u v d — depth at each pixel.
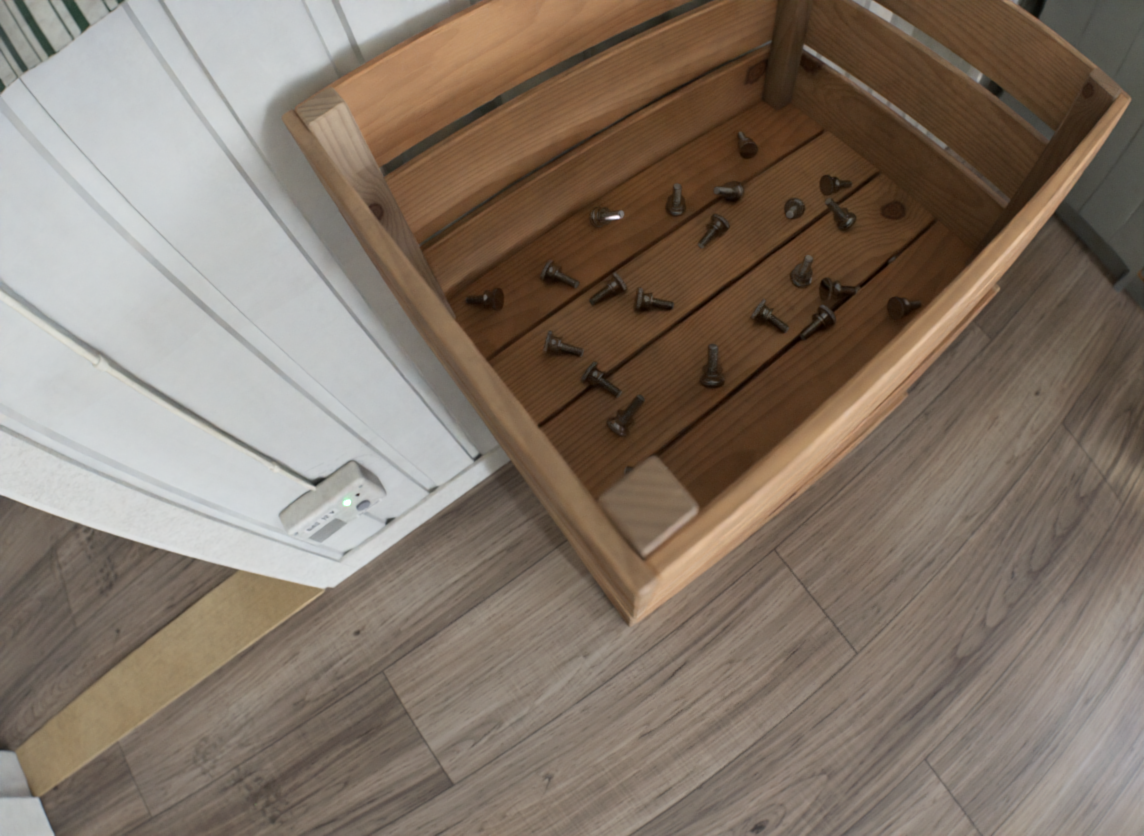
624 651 0.837
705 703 0.797
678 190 0.480
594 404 0.447
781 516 0.886
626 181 0.529
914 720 0.745
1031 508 0.835
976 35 0.325
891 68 0.416
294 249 0.400
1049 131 0.896
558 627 0.860
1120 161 0.774
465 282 0.496
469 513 0.938
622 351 0.461
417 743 0.811
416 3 0.307
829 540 0.863
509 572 0.898
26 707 0.856
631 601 0.230
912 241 0.529
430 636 0.871
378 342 0.556
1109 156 0.793
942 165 0.438
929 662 0.774
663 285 0.479
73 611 0.933
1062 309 0.960
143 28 0.218
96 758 0.815
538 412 0.449
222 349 0.423
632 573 0.179
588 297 0.482
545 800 0.765
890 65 0.415
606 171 0.499
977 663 0.760
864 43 0.421
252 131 0.308
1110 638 0.727
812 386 0.434
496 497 0.944
